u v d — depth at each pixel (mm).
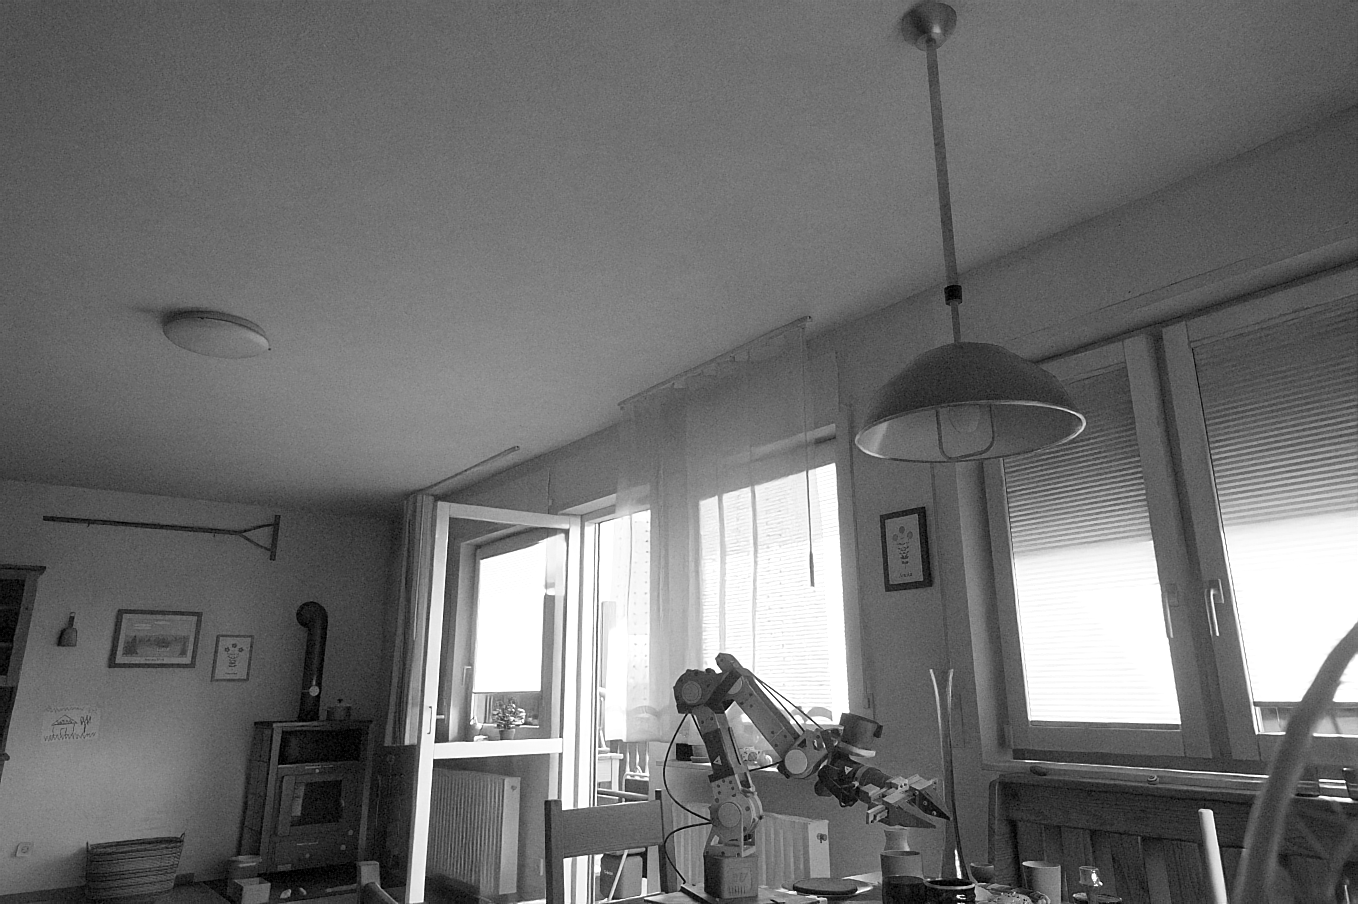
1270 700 2307
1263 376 2435
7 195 2624
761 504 3473
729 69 2109
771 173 2529
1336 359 2309
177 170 2501
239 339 3472
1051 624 2803
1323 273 2399
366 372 4052
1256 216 2401
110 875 5501
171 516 6473
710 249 2956
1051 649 2787
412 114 2264
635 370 4052
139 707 6115
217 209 2699
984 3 1918
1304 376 2356
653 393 4294
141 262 3023
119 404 4467
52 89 2173
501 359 3907
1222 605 2413
